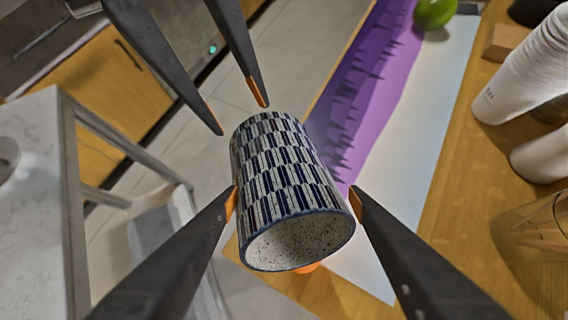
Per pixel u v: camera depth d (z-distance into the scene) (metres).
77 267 0.413
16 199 0.452
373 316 0.273
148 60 0.145
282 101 1.557
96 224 1.285
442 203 0.323
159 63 0.145
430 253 0.084
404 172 0.345
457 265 0.289
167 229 0.989
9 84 0.807
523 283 0.275
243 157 0.177
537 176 0.312
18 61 0.804
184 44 1.384
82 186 0.913
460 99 0.396
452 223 0.311
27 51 0.783
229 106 1.577
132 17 0.134
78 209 0.476
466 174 0.338
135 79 1.205
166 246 0.091
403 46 0.459
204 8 1.404
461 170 0.341
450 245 0.299
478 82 0.408
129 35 0.136
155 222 1.007
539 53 0.265
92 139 1.137
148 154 0.942
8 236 0.420
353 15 1.888
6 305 0.369
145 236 0.984
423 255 0.083
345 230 0.167
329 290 0.288
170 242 0.094
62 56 0.918
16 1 0.718
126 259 1.188
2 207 0.447
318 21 1.892
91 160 1.177
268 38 1.851
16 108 0.563
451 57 0.436
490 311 0.061
